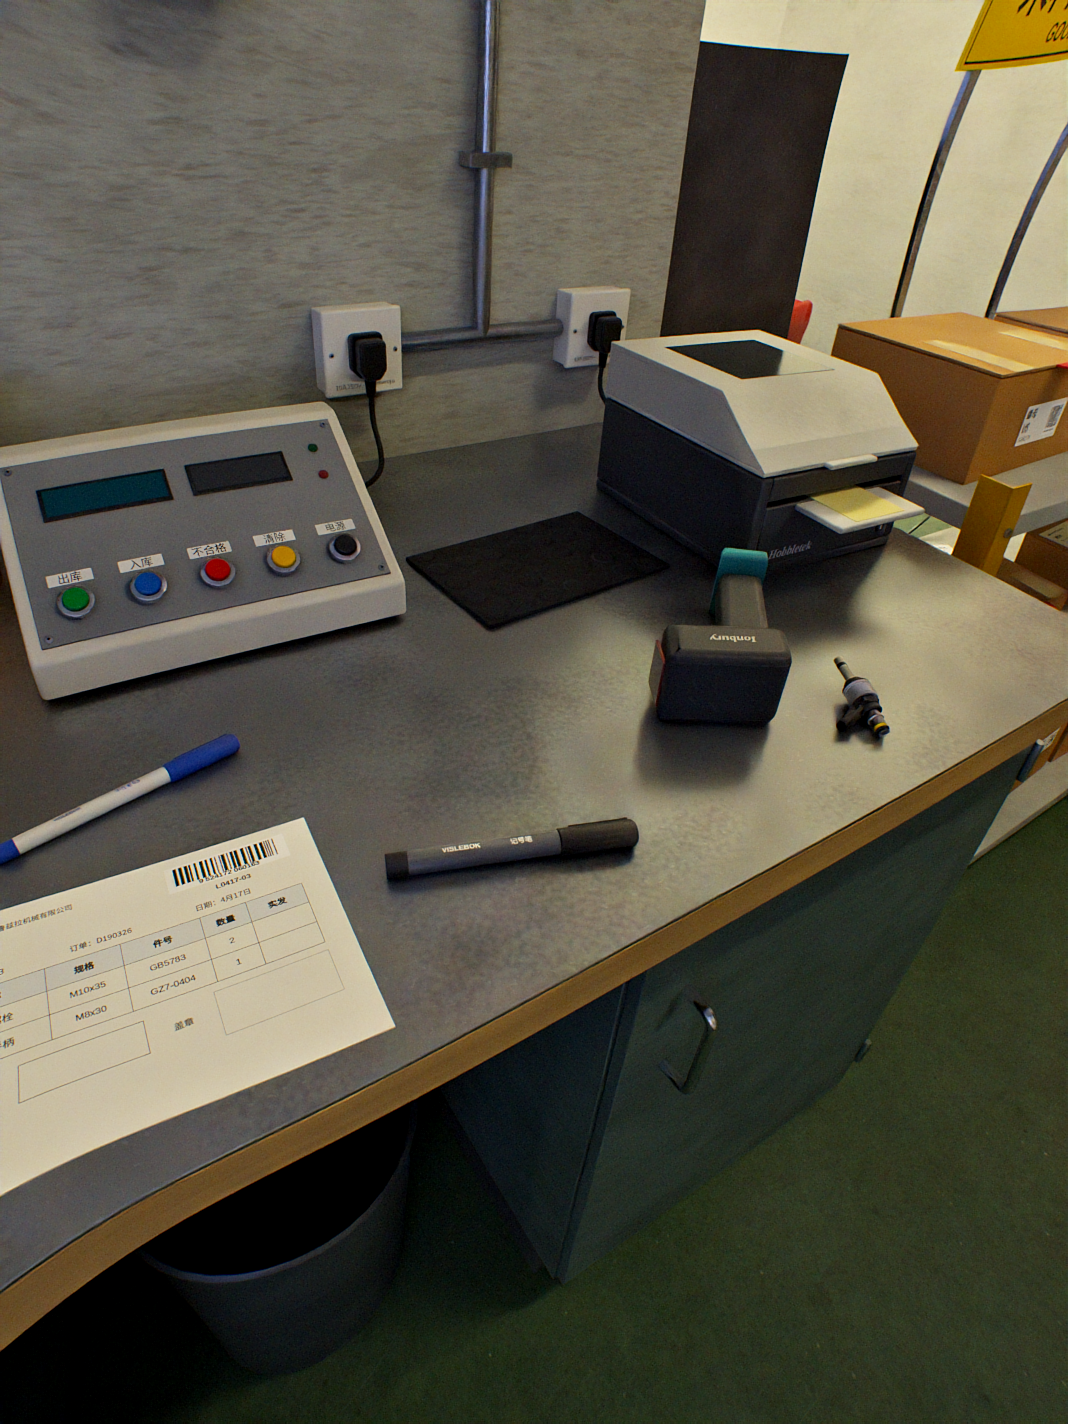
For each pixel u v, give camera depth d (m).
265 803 0.490
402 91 0.744
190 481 0.613
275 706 0.565
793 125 1.126
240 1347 0.881
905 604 0.730
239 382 0.814
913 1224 1.116
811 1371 0.990
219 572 0.586
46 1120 0.331
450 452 0.971
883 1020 1.378
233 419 0.653
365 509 0.658
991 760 0.595
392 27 0.713
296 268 0.784
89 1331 0.986
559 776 0.522
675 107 0.899
